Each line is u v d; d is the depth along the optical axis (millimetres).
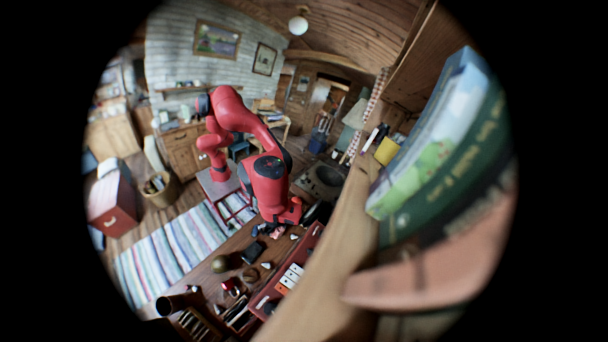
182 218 808
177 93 724
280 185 227
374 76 1090
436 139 53
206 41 589
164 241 547
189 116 895
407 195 83
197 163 1157
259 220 507
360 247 80
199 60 694
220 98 273
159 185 675
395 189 88
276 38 1202
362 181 168
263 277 317
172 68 510
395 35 276
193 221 852
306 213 565
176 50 420
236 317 147
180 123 822
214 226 925
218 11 399
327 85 2894
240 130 346
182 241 654
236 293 236
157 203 666
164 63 408
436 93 58
